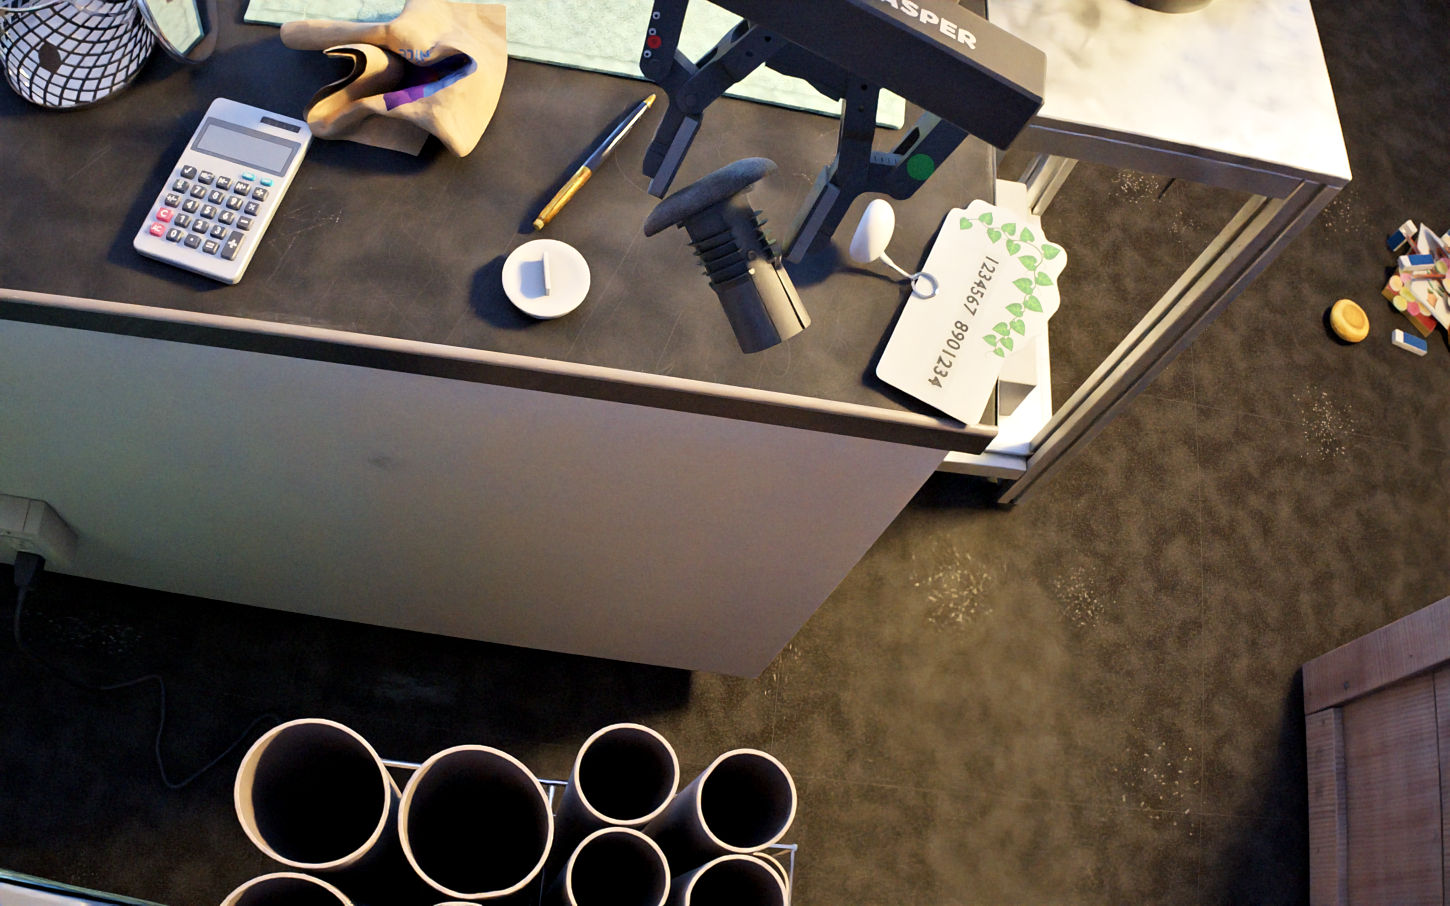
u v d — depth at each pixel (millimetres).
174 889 1558
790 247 523
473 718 1657
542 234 866
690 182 886
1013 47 409
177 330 850
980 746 1673
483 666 1681
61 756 1607
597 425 937
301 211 864
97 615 1676
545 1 931
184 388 973
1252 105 1013
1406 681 1474
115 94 888
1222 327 1920
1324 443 1859
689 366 837
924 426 833
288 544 1320
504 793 829
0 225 851
